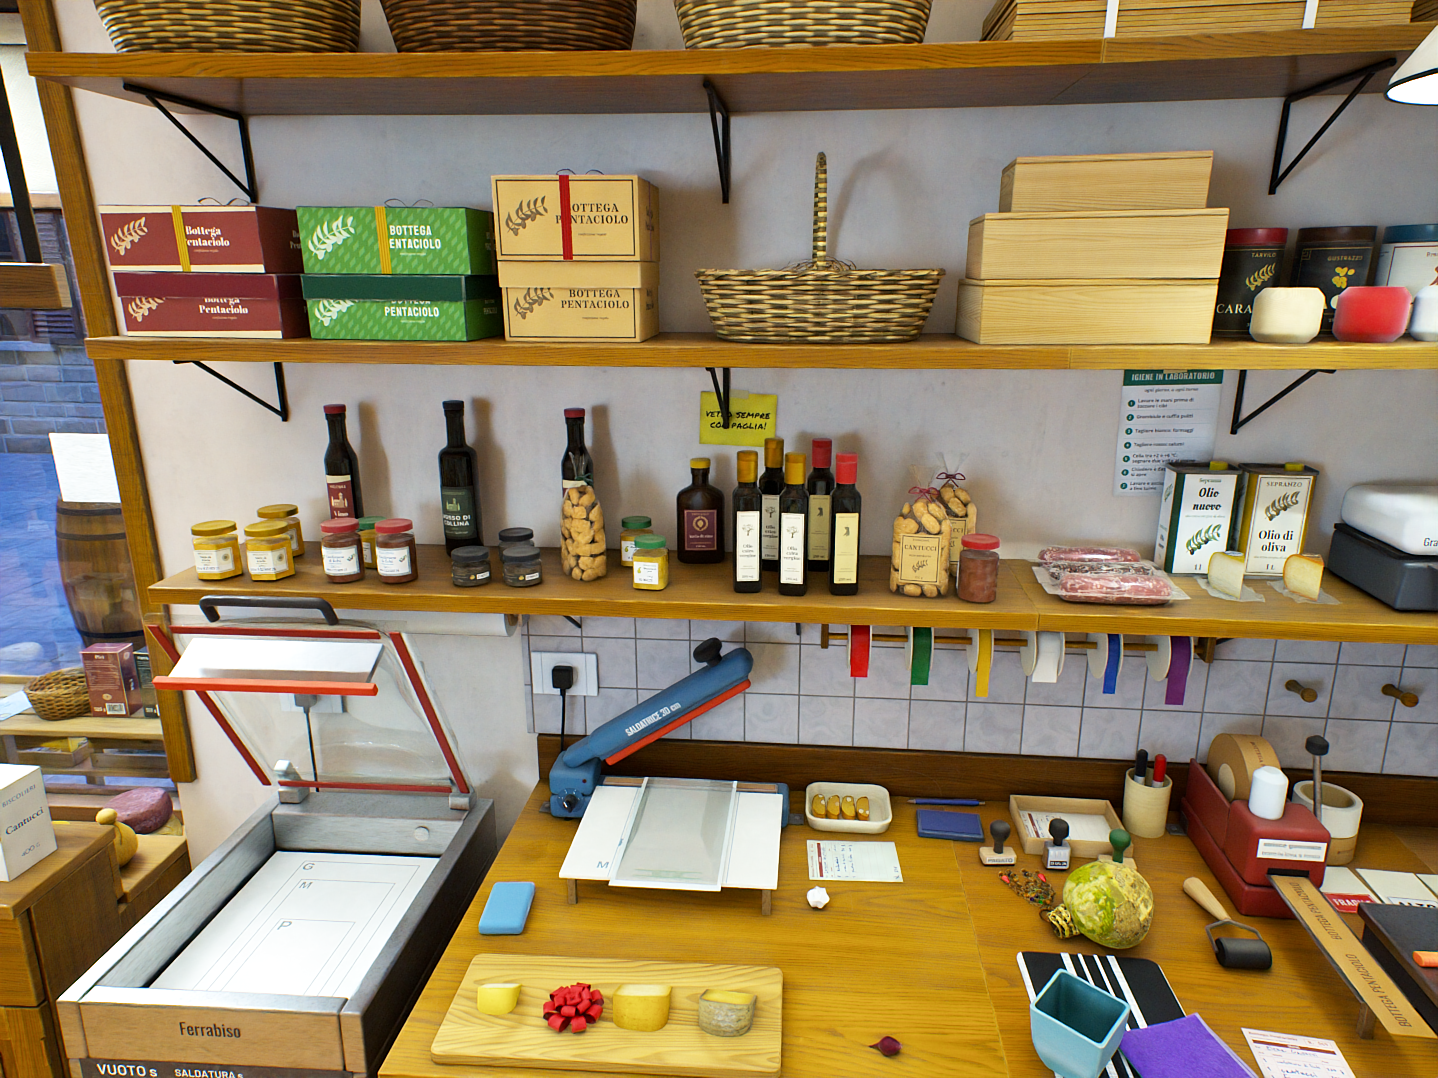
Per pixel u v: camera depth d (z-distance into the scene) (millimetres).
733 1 1183
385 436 1654
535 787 1764
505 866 1534
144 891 1815
